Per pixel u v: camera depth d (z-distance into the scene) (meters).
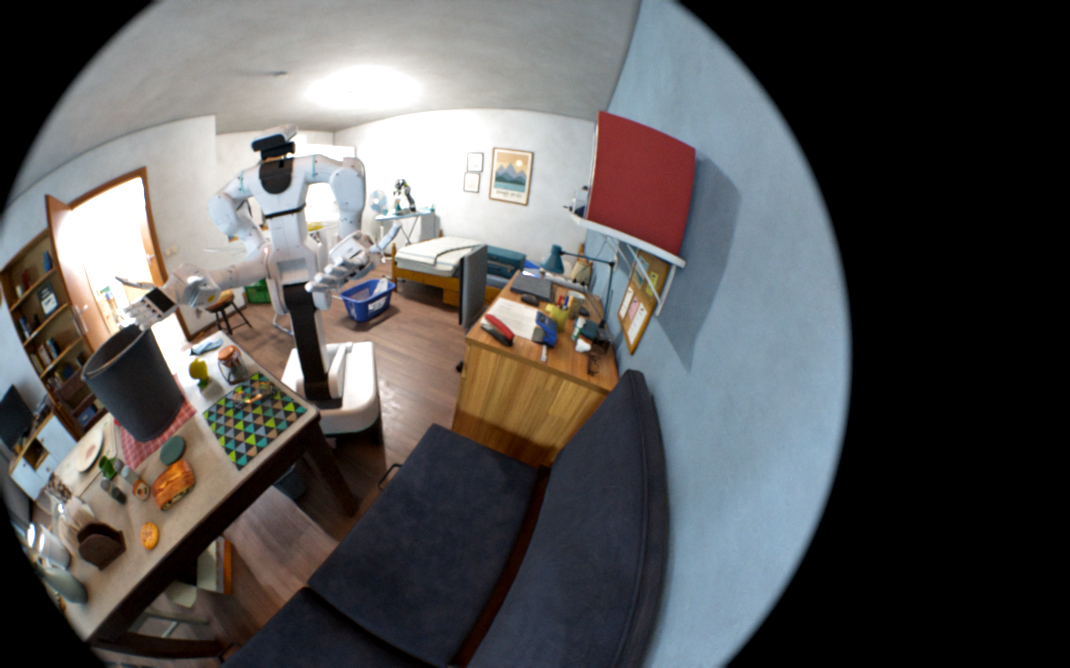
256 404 0.583
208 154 1.448
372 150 3.244
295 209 0.633
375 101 2.056
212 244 2.010
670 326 0.417
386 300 2.511
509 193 2.689
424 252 2.526
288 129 0.459
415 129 2.737
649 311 0.546
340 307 2.651
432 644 0.341
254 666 0.193
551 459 0.929
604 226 0.455
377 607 0.425
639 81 0.345
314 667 0.249
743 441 0.112
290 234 0.685
